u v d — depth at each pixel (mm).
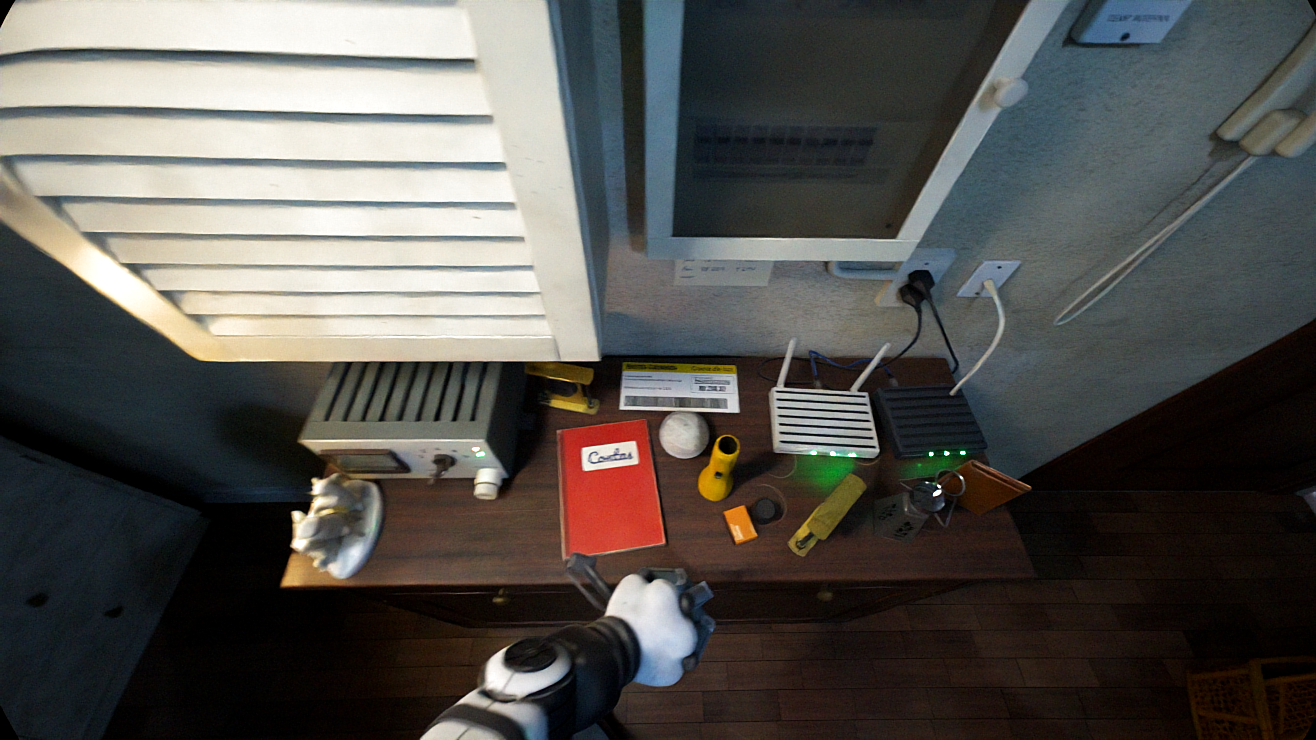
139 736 1263
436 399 682
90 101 311
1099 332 900
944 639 1421
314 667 1350
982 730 1305
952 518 755
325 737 1267
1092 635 1438
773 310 833
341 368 707
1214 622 1466
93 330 852
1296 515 1654
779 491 774
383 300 480
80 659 1195
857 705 1327
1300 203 662
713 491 738
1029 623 1450
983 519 755
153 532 1366
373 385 694
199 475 1427
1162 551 1577
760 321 858
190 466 1369
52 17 275
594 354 552
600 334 554
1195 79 523
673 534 733
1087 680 1375
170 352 909
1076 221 680
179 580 1464
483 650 1379
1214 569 1551
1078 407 1151
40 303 792
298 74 305
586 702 372
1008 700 1343
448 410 673
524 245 425
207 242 417
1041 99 536
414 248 424
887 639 1417
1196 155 598
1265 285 800
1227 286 800
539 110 316
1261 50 498
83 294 775
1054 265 751
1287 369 1024
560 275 445
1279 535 1615
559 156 344
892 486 782
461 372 708
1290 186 638
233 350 535
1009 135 570
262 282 452
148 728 1272
